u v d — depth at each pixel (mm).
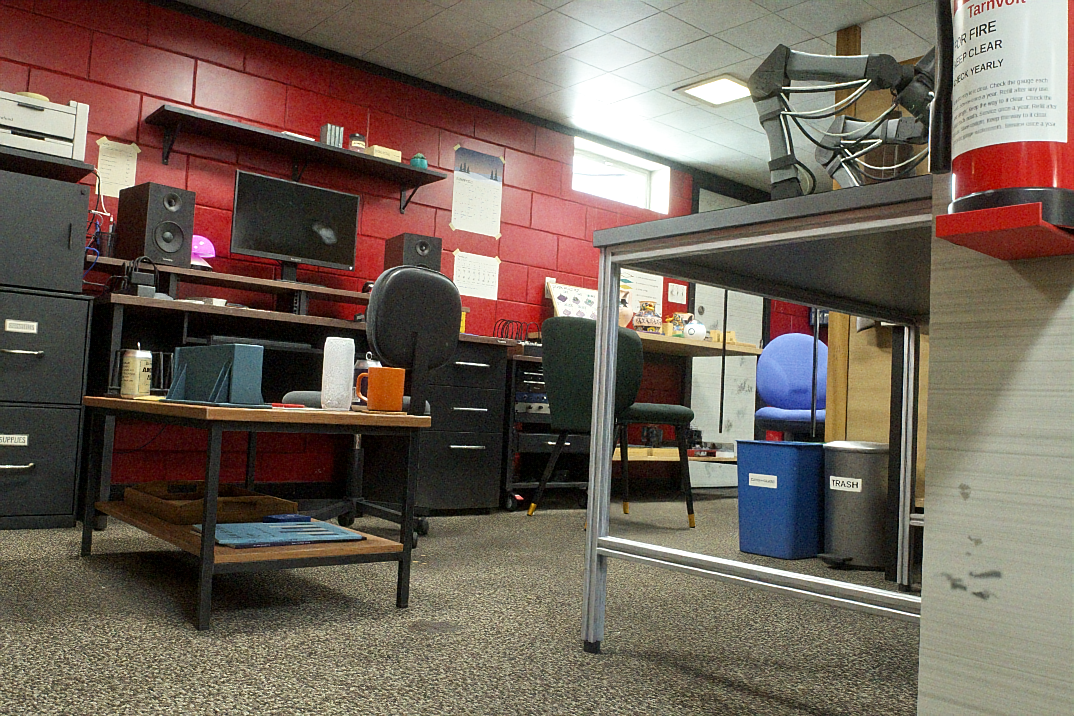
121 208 3286
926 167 3265
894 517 2606
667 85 4293
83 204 2855
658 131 4997
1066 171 761
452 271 4493
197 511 2068
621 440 3999
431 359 2866
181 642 1579
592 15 3576
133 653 1495
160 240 3198
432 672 1486
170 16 3609
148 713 1220
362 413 1908
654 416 3545
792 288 2085
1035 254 854
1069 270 847
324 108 4049
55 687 1301
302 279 3973
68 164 2999
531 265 4825
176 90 3624
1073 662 818
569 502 4430
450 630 1769
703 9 3469
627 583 2369
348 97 4127
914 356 2466
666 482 5489
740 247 1490
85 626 1646
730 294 5923
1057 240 788
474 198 4584
